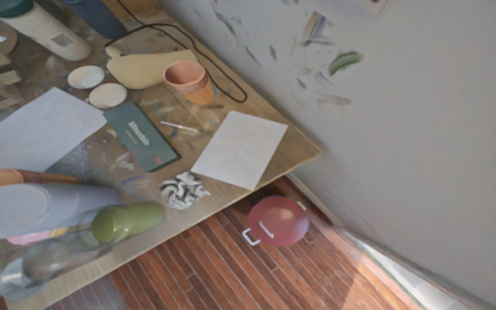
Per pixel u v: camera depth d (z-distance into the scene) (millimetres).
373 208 444
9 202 207
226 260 1086
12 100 405
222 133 379
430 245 351
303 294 1024
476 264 277
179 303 1023
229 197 338
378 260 1068
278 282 1045
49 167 359
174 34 472
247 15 259
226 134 378
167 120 392
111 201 309
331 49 189
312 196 1047
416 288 1022
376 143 247
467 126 143
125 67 344
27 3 335
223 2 282
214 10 324
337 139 325
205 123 388
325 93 253
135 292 1044
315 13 172
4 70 438
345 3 146
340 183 500
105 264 308
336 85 224
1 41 470
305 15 183
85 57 450
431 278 443
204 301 1024
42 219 204
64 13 483
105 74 434
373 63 165
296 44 225
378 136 234
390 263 1063
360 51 166
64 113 397
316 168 576
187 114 395
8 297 279
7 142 378
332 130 315
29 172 274
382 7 126
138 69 353
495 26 96
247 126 382
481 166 158
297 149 365
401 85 160
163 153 343
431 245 348
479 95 123
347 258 1076
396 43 138
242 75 466
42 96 417
